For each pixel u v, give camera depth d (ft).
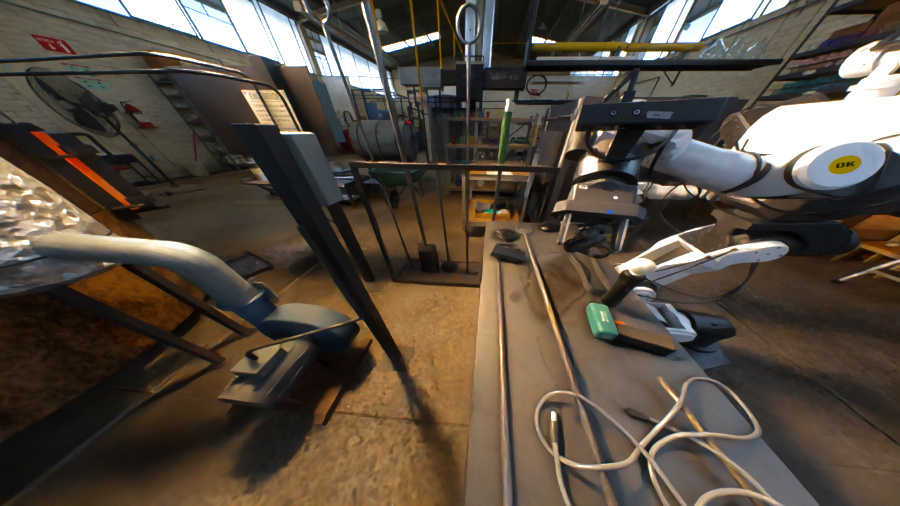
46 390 2.408
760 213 1.739
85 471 2.267
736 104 3.841
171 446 2.452
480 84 13.674
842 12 7.486
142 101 12.874
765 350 3.634
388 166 3.077
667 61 8.760
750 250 1.884
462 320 4.113
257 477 2.246
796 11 9.694
